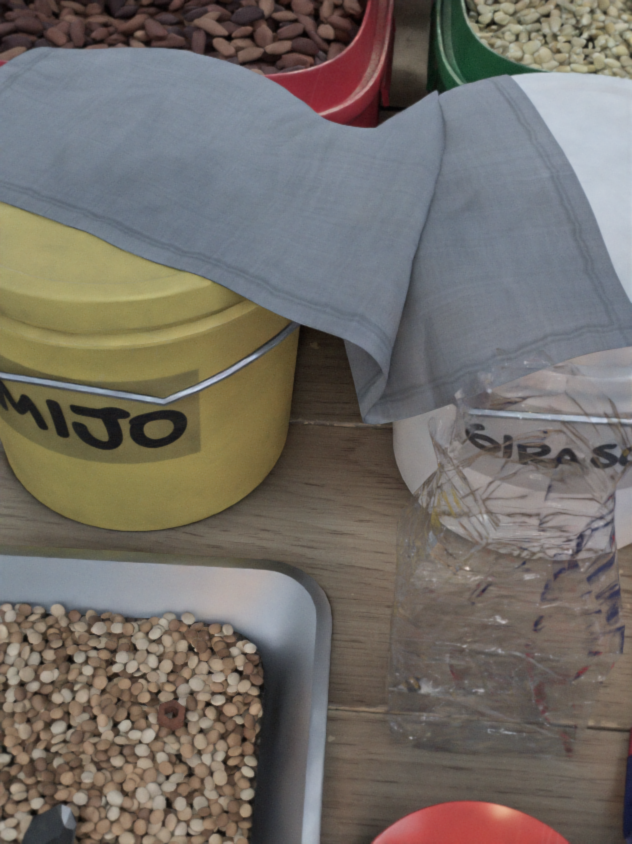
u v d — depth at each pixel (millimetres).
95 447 567
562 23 943
